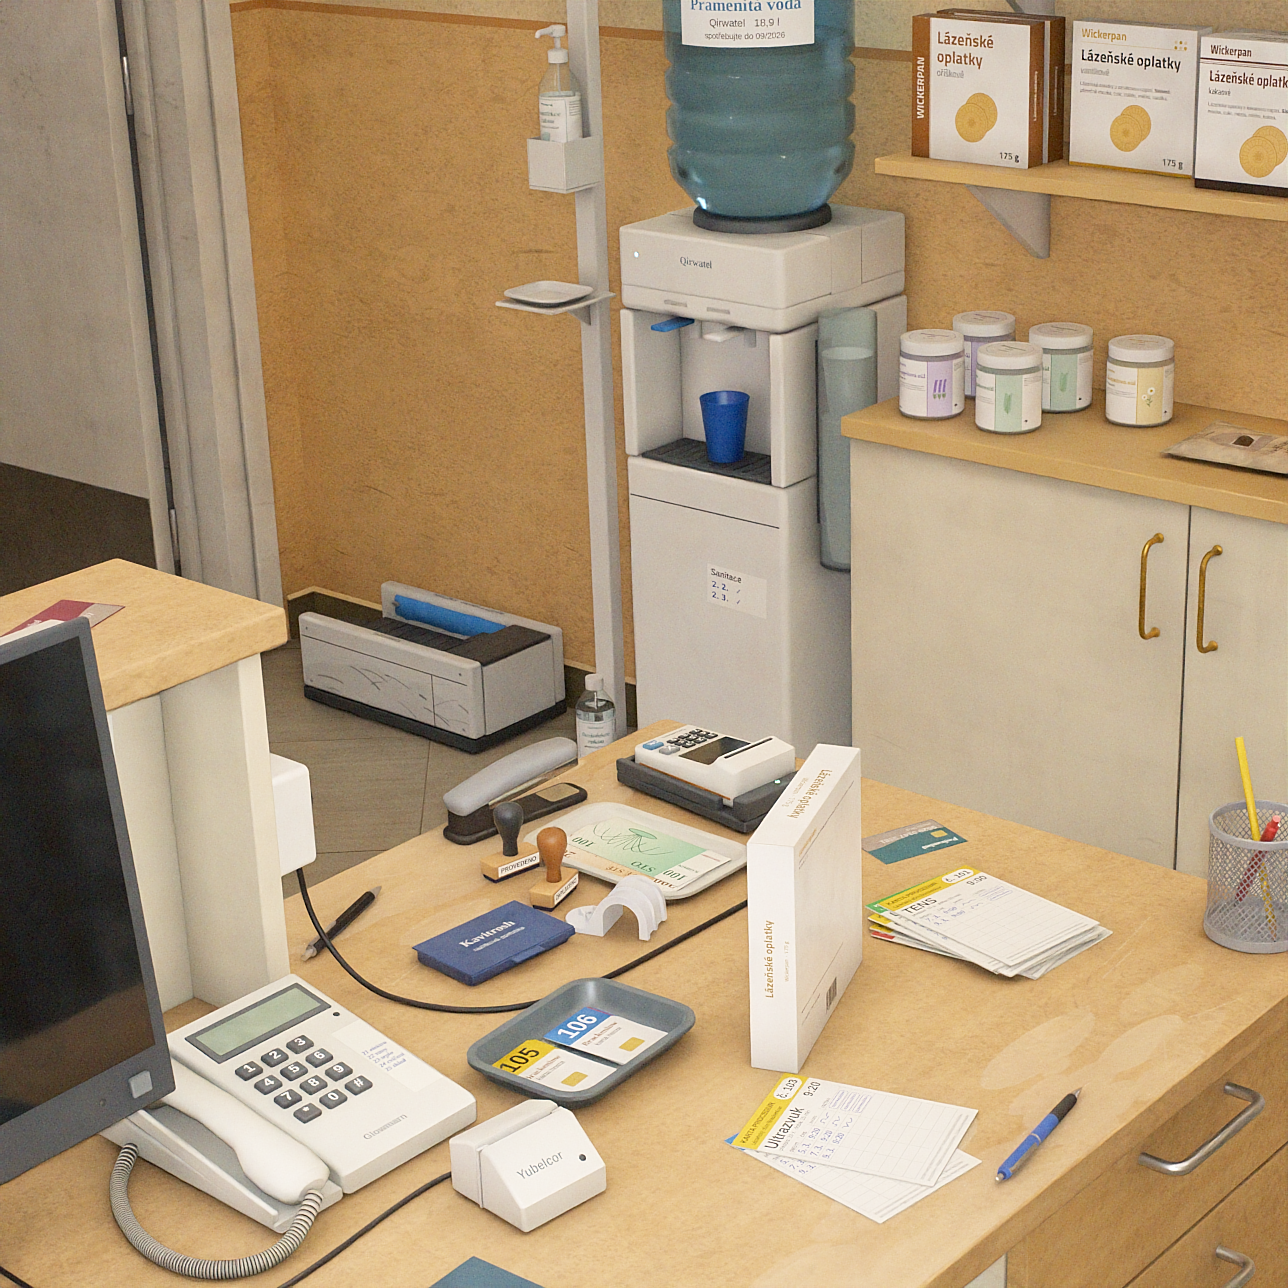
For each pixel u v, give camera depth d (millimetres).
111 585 1947
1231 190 3173
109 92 4504
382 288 4548
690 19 3510
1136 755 3393
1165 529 3261
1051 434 3416
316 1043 1881
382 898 2199
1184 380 3531
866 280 3673
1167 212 3472
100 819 1662
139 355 4675
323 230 4606
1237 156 3154
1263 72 3100
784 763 2329
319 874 3944
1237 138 3147
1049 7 3478
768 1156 1798
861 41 3719
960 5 3591
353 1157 1773
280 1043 1877
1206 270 3459
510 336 4371
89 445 4832
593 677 4097
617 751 2476
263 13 4538
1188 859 3387
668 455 3781
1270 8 3288
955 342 3468
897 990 2016
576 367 4290
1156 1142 1932
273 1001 1919
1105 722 3411
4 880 1610
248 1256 1709
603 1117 1856
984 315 3596
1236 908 2119
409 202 4438
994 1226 1711
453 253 4404
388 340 4578
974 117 3389
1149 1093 1860
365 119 4450
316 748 4405
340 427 4734
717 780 2310
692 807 2329
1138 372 3400
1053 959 2048
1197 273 3469
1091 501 3322
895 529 3550
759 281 3546
